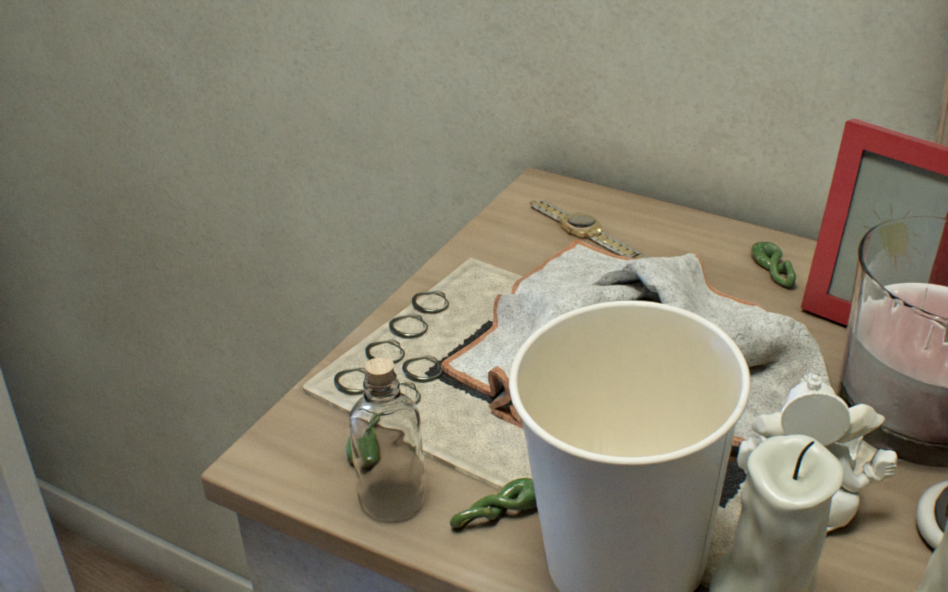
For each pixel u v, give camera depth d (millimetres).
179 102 1231
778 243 935
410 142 1108
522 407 567
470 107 1054
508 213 976
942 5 805
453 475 727
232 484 722
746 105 923
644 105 968
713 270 905
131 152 1310
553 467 569
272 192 1232
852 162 808
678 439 659
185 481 1613
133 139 1297
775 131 922
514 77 1015
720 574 628
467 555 673
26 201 1462
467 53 1025
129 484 1697
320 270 1257
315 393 786
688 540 597
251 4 1113
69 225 1441
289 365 1366
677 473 552
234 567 1670
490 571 663
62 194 1415
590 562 603
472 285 885
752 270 904
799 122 908
